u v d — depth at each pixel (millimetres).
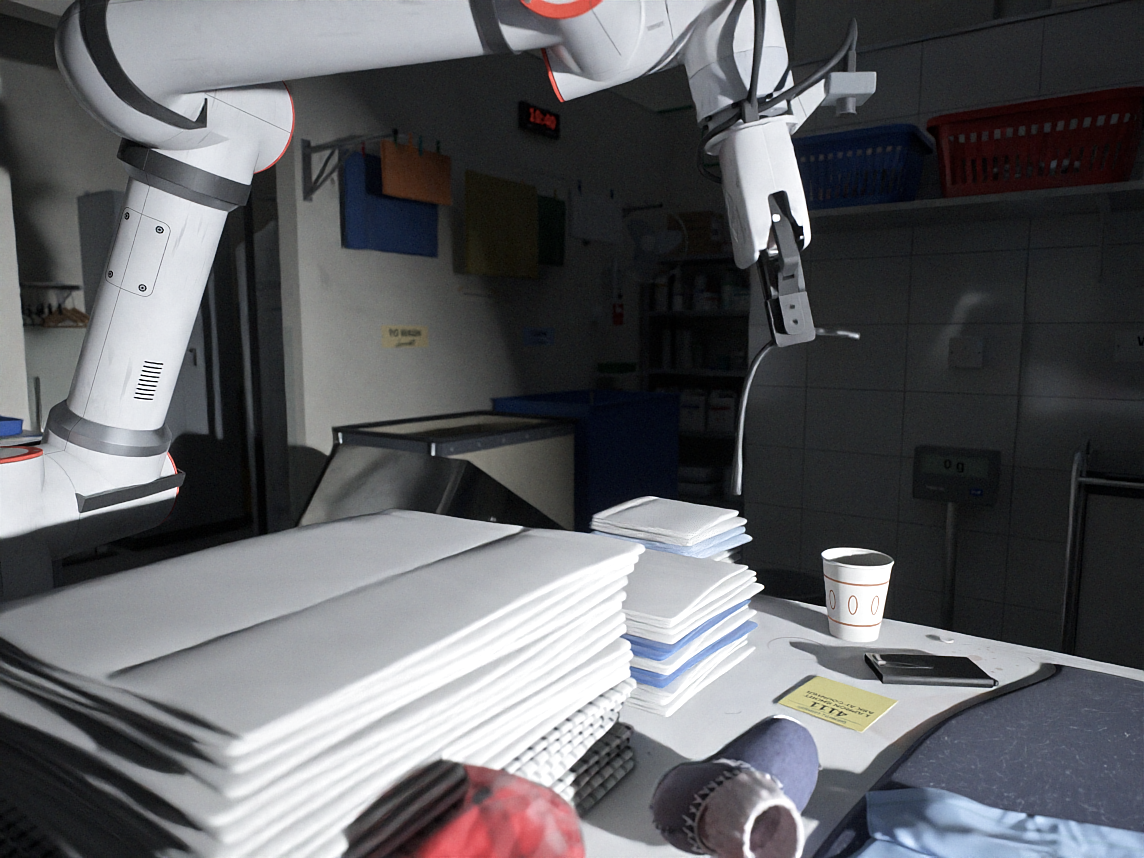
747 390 662
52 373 4202
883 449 2419
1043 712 658
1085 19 2024
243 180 778
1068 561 1759
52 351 4195
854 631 816
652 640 659
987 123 1872
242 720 314
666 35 615
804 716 661
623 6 545
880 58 2314
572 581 507
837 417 2490
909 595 2417
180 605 444
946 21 4304
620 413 3815
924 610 2396
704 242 4905
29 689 397
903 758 589
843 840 493
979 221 2196
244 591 469
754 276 2602
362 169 3129
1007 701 679
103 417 786
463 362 3824
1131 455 2012
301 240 3040
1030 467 2195
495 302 3984
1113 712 656
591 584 527
